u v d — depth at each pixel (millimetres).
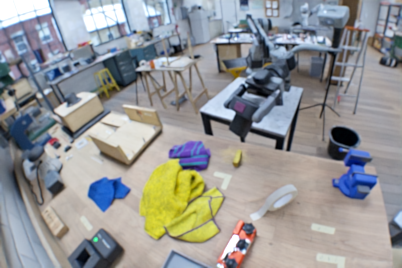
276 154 596
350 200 401
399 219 779
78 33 3004
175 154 641
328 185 458
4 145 629
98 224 413
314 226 368
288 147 1180
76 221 414
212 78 3588
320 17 457
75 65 2890
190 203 471
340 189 433
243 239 339
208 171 570
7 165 530
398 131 1635
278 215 413
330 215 382
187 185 473
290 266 301
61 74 2608
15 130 616
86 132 851
